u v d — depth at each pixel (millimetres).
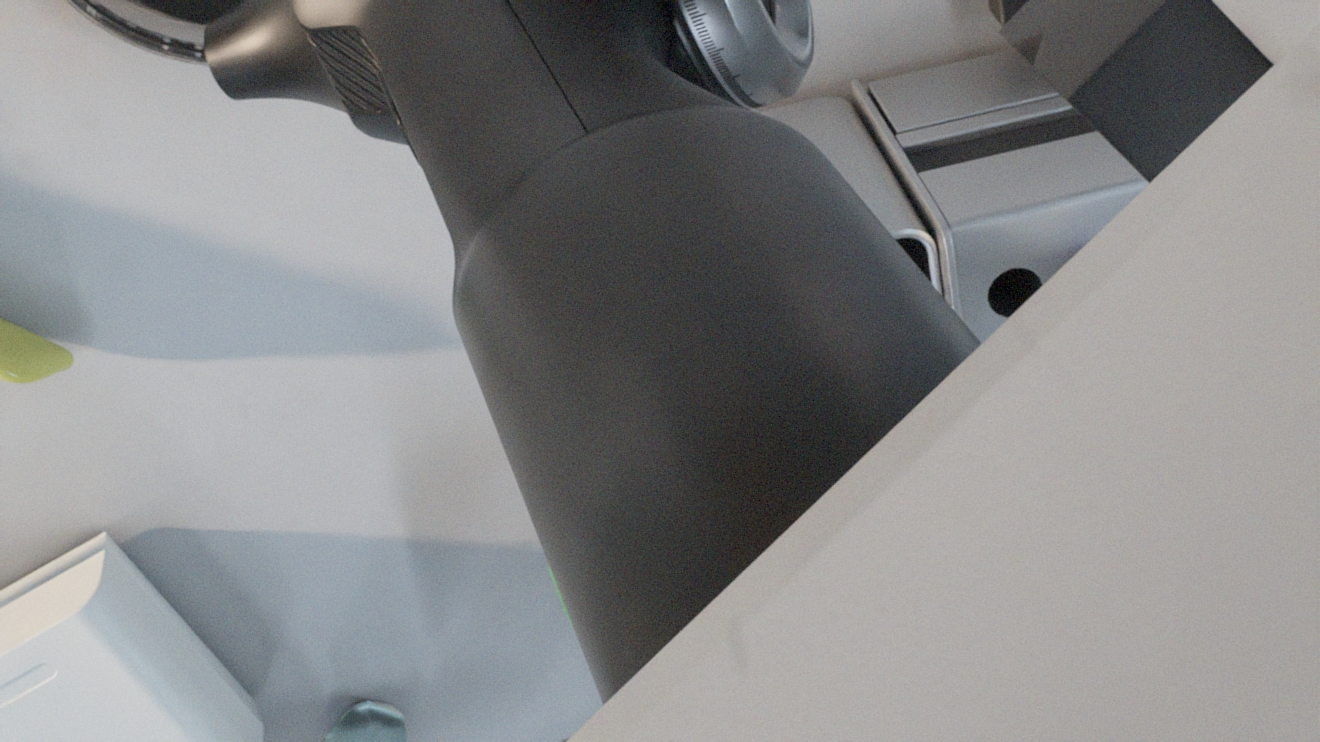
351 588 592
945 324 156
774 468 139
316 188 534
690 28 241
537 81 207
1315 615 57
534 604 604
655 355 156
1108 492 68
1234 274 70
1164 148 114
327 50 257
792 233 165
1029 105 513
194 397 556
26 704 555
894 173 512
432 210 542
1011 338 80
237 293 544
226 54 268
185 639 576
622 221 172
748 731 75
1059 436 72
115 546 568
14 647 546
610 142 184
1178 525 64
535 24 217
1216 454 65
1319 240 68
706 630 83
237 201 532
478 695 616
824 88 543
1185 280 72
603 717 85
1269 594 59
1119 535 66
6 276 532
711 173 175
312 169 531
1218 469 64
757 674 77
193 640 583
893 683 70
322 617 595
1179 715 59
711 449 144
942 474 76
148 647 558
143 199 528
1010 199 479
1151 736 59
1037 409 74
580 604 150
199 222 533
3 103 511
